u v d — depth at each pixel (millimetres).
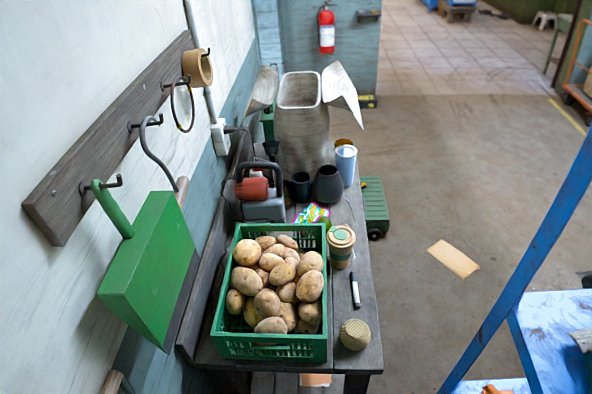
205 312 1080
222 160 1385
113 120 621
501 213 2454
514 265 2110
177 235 710
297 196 1422
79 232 556
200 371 1093
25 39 433
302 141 1360
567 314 486
